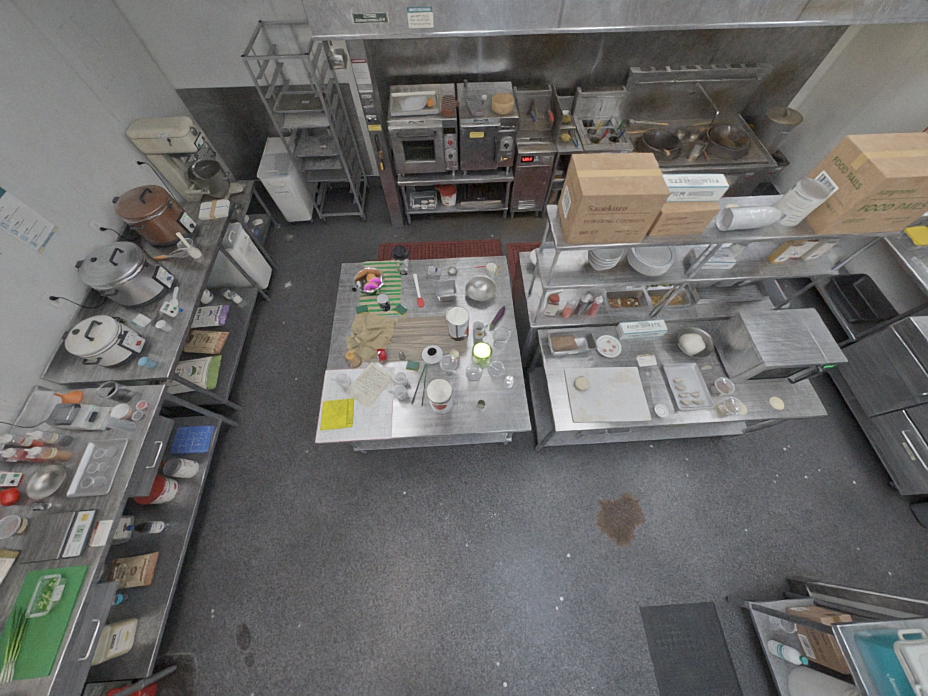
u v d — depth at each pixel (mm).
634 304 2649
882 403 2712
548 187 3878
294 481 2844
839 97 3542
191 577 2537
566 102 3671
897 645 1489
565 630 2388
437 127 3173
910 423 2549
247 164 4183
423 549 2616
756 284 2636
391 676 2278
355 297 2658
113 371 2329
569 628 2393
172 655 2331
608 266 2039
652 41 3315
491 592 2490
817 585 2299
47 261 2293
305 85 3474
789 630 2188
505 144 3389
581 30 2234
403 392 2287
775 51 3448
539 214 4292
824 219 1754
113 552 2388
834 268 2104
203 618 2424
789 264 2143
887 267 3223
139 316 2533
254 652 2337
